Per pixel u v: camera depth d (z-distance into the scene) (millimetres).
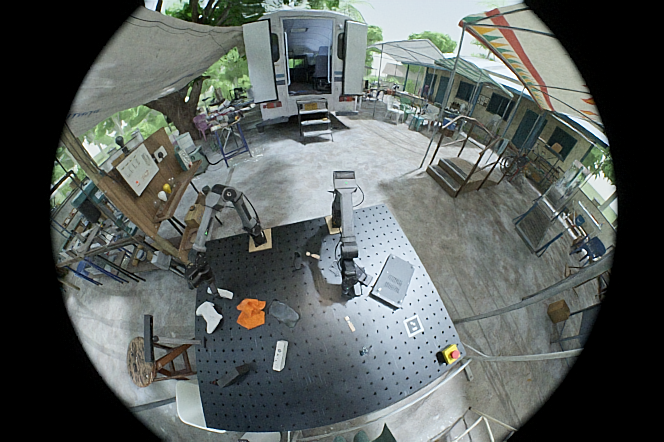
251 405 318
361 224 950
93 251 467
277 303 638
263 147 3199
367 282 531
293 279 721
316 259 796
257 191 2207
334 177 556
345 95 3203
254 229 721
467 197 2256
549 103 1420
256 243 827
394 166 2725
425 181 2471
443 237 1720
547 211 2154
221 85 9424
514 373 523
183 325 943
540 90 1147
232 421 244
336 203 770
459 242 1664
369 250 834
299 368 457
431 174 2562
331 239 877
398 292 649
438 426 441
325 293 682
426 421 503
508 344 759
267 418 289
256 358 464
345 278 491
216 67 10569
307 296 669
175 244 1281
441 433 384
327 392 394
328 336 554
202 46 1149
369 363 475
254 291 665
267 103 2875
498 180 2804
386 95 9993
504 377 545
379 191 2242
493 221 1897
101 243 495
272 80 2489
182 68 1274
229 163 2797
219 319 531
